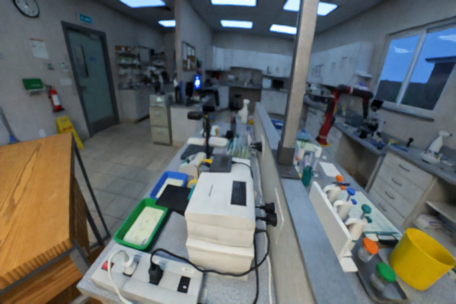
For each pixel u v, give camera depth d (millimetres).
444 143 1312
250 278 389
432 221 1097
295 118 430
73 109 2684
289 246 314
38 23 1971
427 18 1491
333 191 364
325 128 1989
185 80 3469
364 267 408
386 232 515
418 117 1576
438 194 1093
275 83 5798
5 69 1678
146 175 2190
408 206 1237
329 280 200
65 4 2303
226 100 5947
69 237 341
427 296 337
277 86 6175
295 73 388
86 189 1768
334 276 205
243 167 677
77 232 407
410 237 405
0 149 637
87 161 2309
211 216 324
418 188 1167
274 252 419
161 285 321
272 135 727
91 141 2956
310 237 265
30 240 311
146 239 447
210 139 1146
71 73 2572
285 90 5803
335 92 2001
